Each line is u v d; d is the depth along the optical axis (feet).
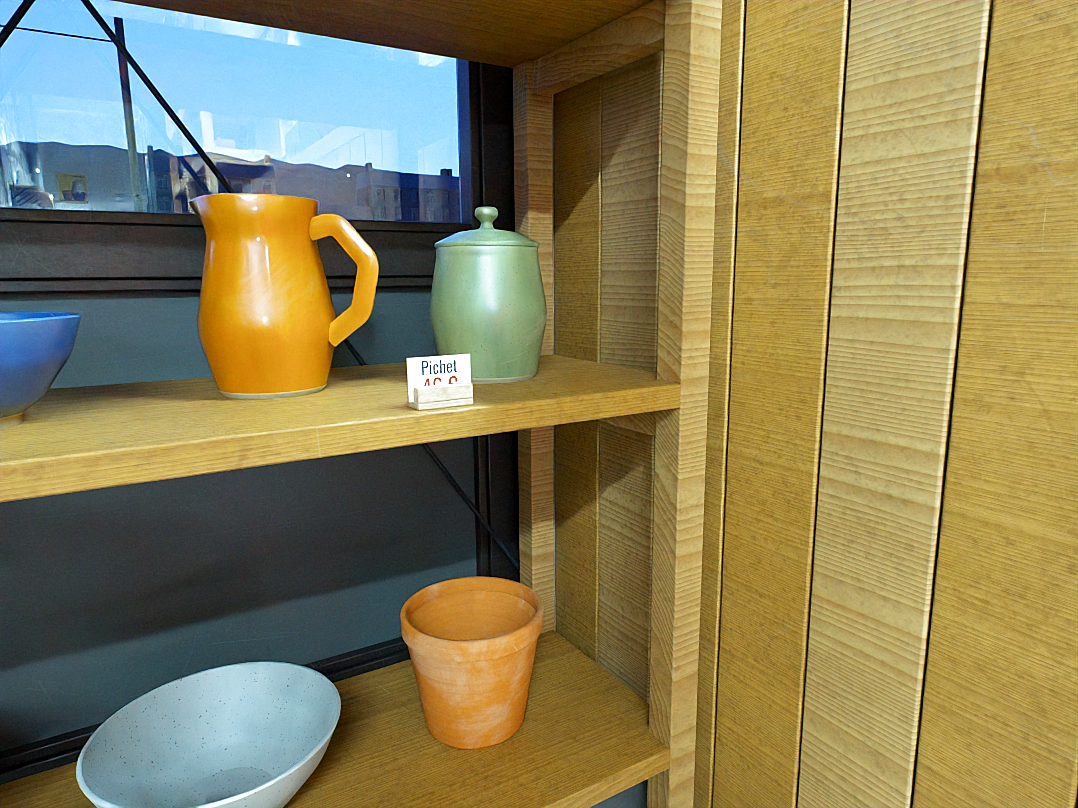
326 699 2.114
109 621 2.348
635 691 2.681
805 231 1.832
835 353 1.793
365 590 2.818
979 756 1.584
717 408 2.164
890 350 1.666
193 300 2.336
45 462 1.244
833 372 1.803
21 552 2.189
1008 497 1.476
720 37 1.905
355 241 1.831
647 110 2.296
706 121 1.922
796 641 1.995
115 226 2.137
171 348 2.323
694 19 1.848
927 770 1.695
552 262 2.721
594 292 2.645
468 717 2.187
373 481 2.767
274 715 2.195
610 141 2.473
